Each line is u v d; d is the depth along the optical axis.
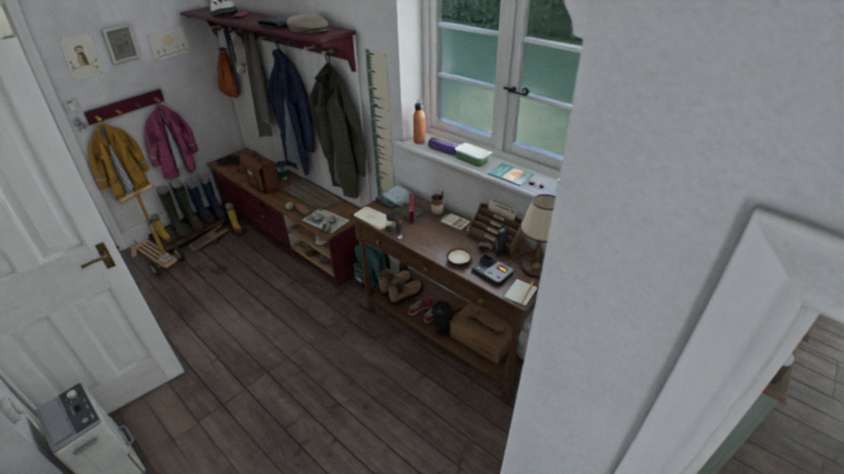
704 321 0.423
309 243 3.284
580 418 0.650
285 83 3.017
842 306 0.336
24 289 1.850
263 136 3.574
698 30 0.332
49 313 1.970
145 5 3.089
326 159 3.298
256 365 2.720
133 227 3.665
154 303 3.148
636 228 0.450
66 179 1.797
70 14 2.754
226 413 2.449
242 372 2.677
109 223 3.489
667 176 0.404
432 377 2.651
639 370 0.533
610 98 0.406
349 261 3.279
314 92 2.876
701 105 0.356
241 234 3.807
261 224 3.733
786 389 1.527
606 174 0.445
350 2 2.411
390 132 2.698
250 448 2.284
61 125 2.965
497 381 2.439
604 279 0.506
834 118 0.297
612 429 0.614
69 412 1.858
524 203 2.273
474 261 2.270
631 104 0.395
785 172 0.336
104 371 2.290
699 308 0.442
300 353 2.798
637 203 0.436
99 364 2.254
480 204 2.396
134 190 3.507
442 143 2.524
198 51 3.525
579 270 0.524
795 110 0.312
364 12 2.379
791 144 0.324
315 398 2.536
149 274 3.406
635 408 0.566
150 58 3.266
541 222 1.964
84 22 2.837
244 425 2.391
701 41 0.334
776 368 0.552
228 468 2.193
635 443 0.567
